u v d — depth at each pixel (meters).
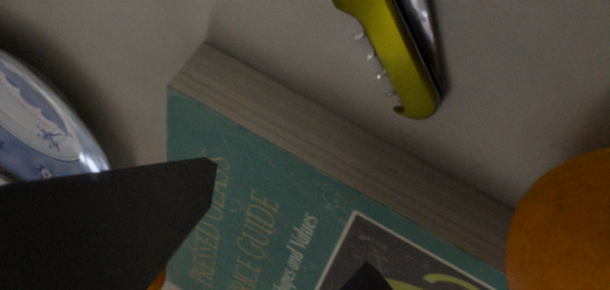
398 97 0.273
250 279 0.403
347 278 0.343
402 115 0.264
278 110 0.295
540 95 0.238
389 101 0.277
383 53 0.245
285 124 0.293
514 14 0.219
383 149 0.294
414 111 0.259
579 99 0.231
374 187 0.284
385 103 0.279
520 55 0.230
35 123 0.448
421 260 0.297
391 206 0.281
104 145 0.436
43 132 0.453
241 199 0.336
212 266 0.417
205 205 0.062
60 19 0.352
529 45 0.225
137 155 0.423
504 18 0.222
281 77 0.300
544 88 0.235
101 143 0.436
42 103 0.421
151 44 0.329
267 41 0.287
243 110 0.293
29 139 0.466
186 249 0.417
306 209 0.313
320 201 0.302
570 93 0.231
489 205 0.288
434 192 0.287
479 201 0.288
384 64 0.249
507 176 0.276
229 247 0.384
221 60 0.303
